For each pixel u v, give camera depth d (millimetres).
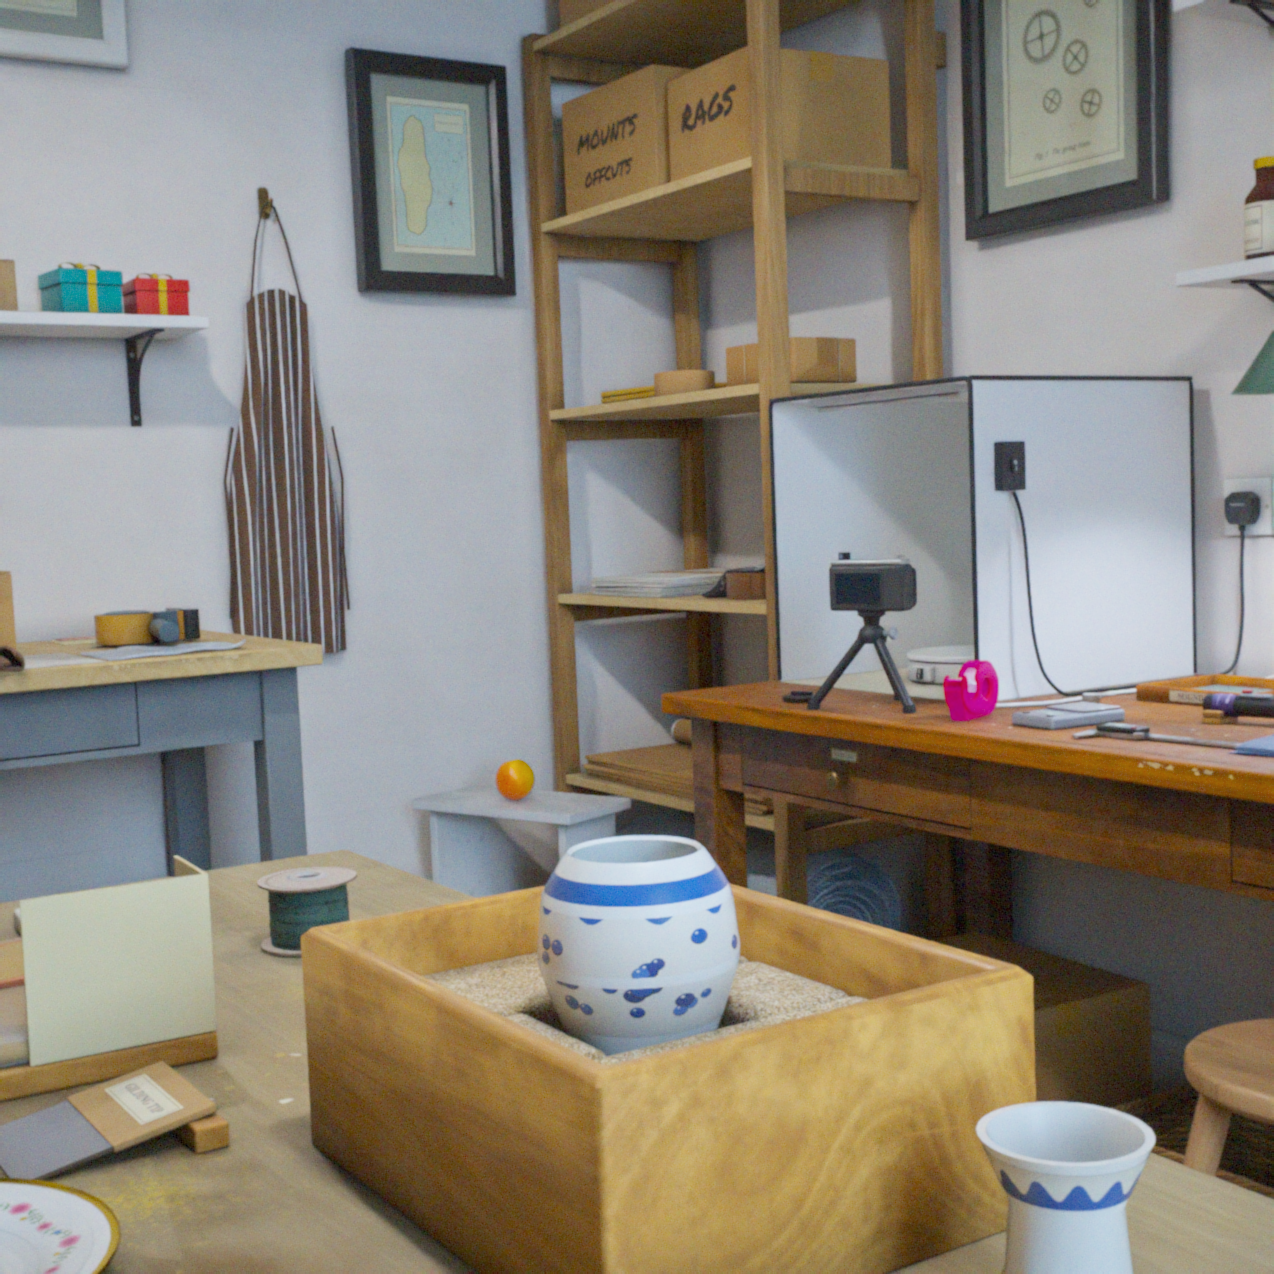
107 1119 796
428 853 3509
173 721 2633
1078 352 2865
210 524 3231
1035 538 2471
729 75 3000
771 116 2861
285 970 1082
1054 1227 561
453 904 809
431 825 3361
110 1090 829
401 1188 698
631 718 3764
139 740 2608
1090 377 2512
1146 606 2605
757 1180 595
